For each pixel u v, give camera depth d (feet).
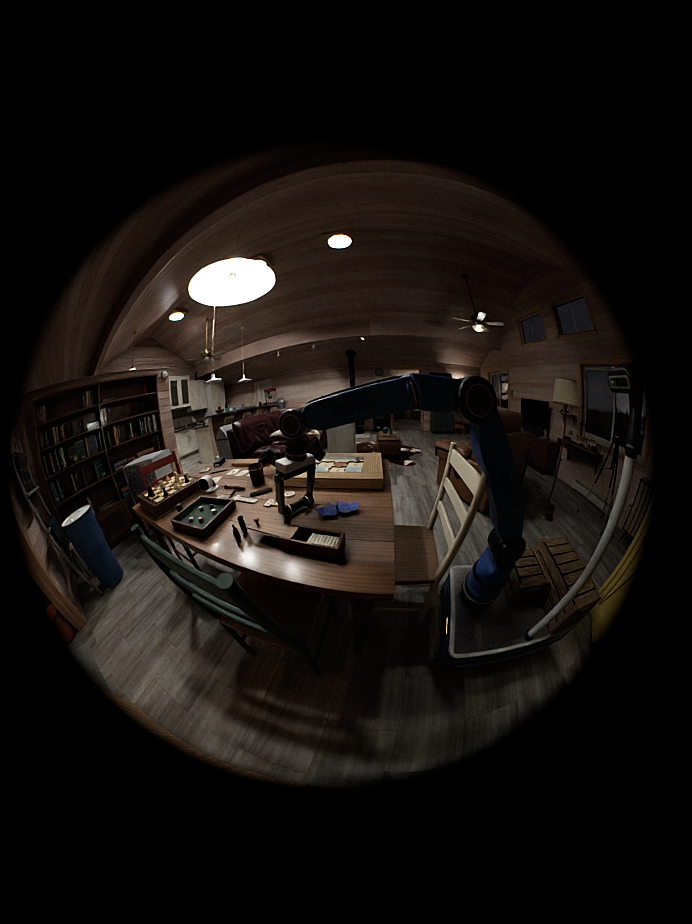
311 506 2.221
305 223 3.342
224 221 1.583
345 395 1.492
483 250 3.182
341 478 2.541
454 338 10.978
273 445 8.459
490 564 1.627
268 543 1.616
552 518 3.308
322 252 6.403
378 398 1.429
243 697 1.021
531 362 6.587
